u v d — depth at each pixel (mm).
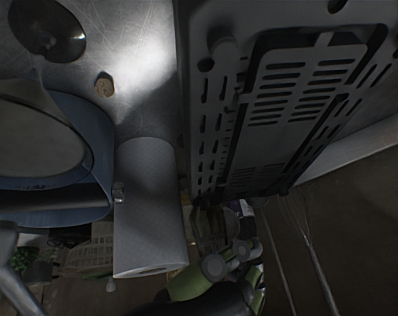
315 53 121
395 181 487
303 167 265
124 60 279
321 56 124
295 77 134
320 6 102
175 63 296
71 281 1173
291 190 623
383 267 455
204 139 177
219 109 150
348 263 493
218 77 127
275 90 140
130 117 366
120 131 390
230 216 557
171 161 427
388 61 140
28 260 547
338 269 501
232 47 100
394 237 459
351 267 487
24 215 324
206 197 286
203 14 96
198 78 125
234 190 276
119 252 323
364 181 523
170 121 393
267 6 98
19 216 318
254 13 99
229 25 102
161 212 348
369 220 494
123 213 347
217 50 100
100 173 288
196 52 111
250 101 145
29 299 98
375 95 438
